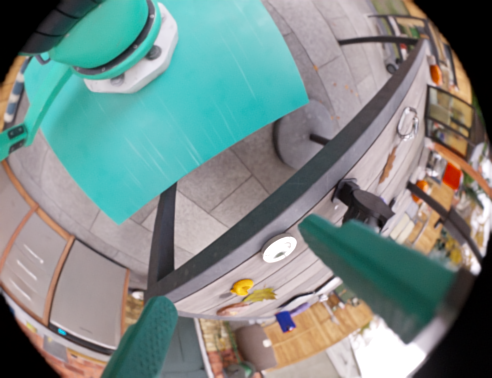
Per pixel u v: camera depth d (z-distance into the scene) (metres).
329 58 0.727
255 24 0.186
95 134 0.205
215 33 0.184
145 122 0.233
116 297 0.781
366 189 0.234
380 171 0.223
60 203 0.653
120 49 0.089
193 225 1.085
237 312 0.299
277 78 0.257
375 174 0.219
